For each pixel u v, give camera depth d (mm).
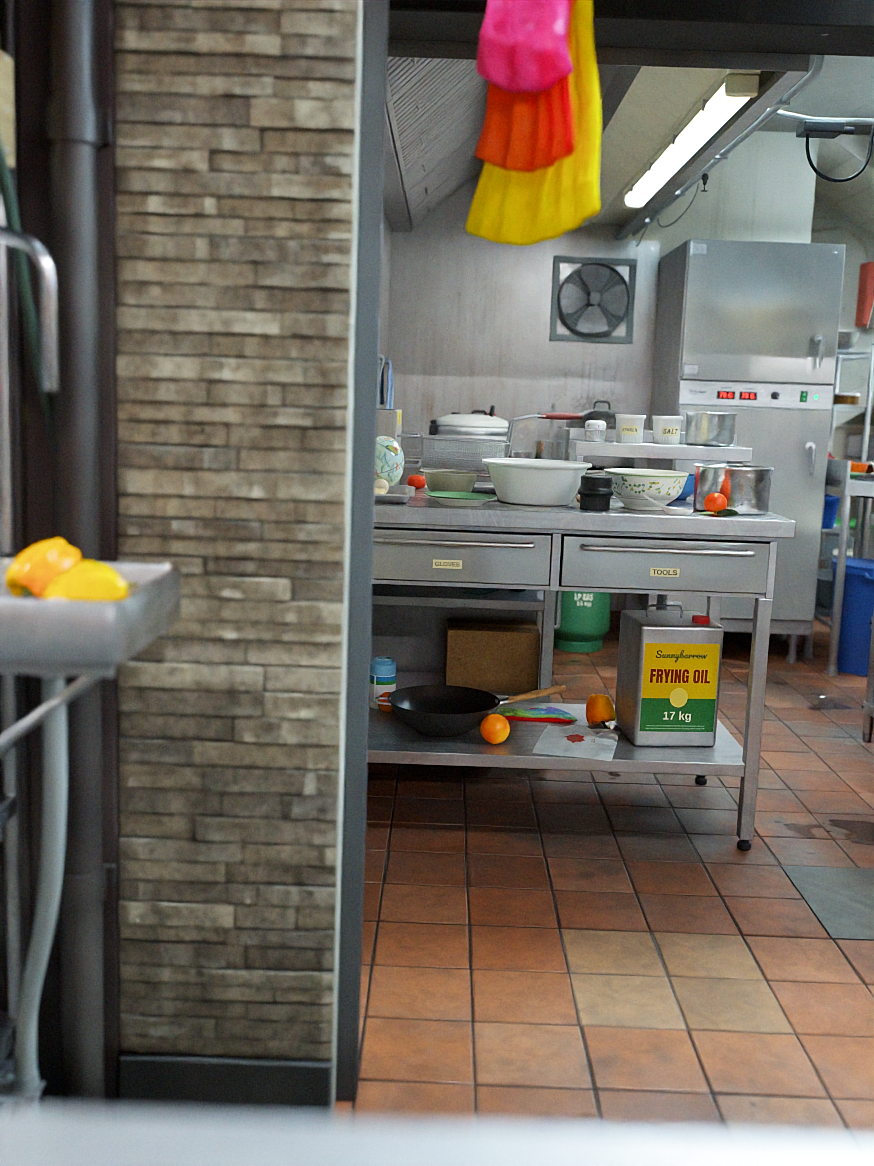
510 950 2500
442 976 2374
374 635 3994
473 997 2297
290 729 1756
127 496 1714
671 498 3059
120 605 1296
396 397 5949
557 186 1756
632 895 2803
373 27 1687
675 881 2895
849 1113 1960
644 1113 1938
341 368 1681
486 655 3726
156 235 1650
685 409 5214
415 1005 2257
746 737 3072
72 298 1595
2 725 1723
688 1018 2246
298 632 1741
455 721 3137
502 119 1749
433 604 3665
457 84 3791
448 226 5822
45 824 1480
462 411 5957
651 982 2384
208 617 1735
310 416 1690
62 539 1648
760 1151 452
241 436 1696
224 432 1700
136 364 1682
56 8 1541
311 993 1831
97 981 1764
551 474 3044
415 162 4406
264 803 1781
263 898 1801
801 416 5214
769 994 2351
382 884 2819
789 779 3733
